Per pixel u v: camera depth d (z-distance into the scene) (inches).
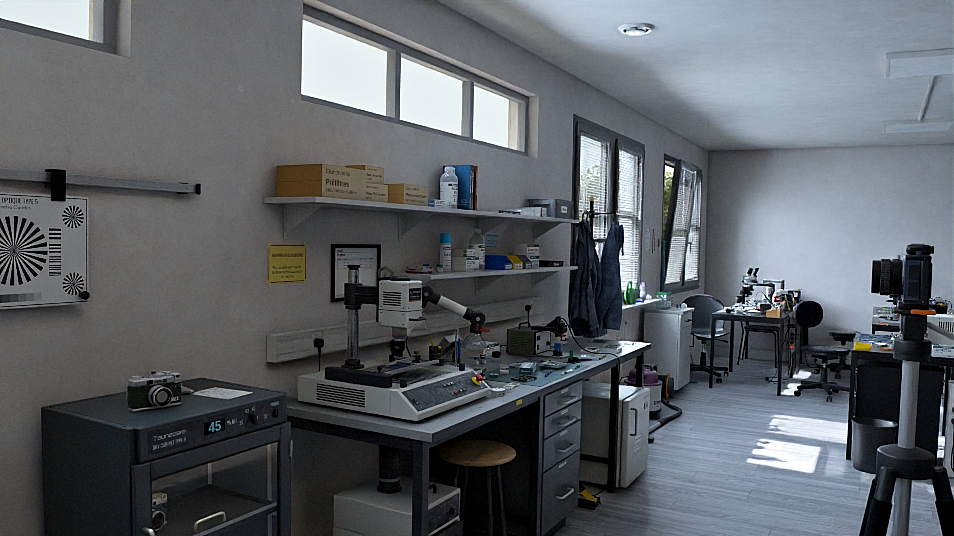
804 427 221.13
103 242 83.04
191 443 73.15
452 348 138.64
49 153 76.98
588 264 188.33
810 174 340.89
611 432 160.54
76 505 72.31
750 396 266.05
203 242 95.63
